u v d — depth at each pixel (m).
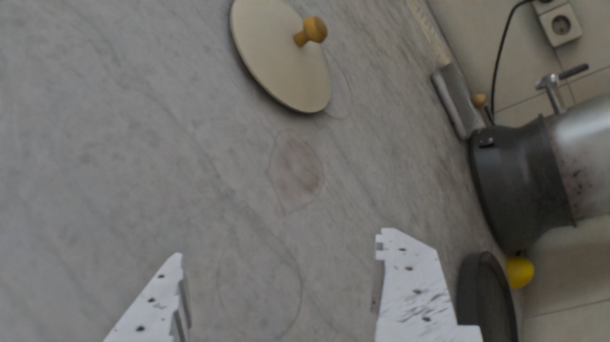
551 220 0.503
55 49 0.132
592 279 0.546
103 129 0.141
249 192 0.193
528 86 0.707
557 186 0.469
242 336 0.160
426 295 0.080
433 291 0.081
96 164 0.135
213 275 0.160
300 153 0.236
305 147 0.242
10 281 0.098
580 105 0.484
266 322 0.173
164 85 0.172
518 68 0.705
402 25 0.522
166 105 0.169
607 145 0.423
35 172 0.115
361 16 0.403
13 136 0.112
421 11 0.665
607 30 0.582
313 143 0.250
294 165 0.228
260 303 0.174
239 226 0.180
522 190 0.498
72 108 0.133
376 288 0.099
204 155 0.178
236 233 0.178
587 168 0.443
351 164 0.279
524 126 0.546
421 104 0.458
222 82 0.203
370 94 0.347
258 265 0.181
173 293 0.083
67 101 0.132
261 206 0.196
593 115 0.449
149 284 0.086
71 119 0.131
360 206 0.270
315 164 0.244
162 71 0.173
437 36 0.693
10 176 0.108
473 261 0.383
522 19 0.665
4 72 0.113
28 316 0.099
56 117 0.127
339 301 0.218
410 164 0.366
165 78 0.173
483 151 0.539
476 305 0.335
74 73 0.137
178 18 0.192
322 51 0.281
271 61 0.223
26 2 0.126
